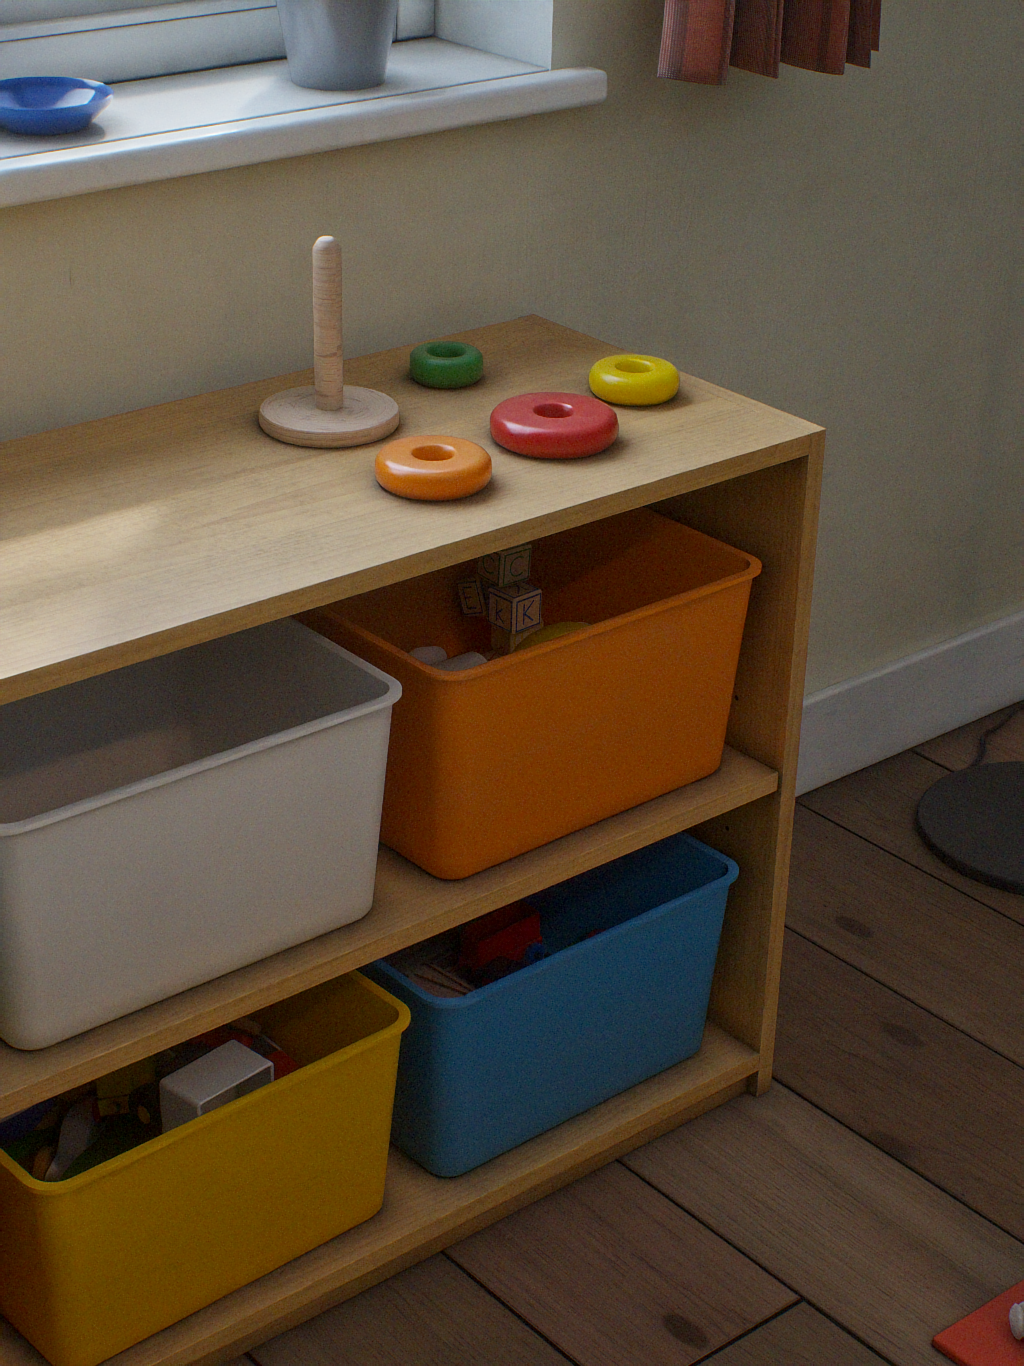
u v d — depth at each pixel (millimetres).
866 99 2340
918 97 2388
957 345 2573
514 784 1833
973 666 2784
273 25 2058
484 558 2072
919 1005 2298
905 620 2692
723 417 1900
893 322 2490
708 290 2293
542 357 2022
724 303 2314
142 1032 1654
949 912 2448
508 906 2205
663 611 1865
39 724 1876
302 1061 1978
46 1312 1729
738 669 2017
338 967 1750
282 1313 1843
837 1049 2228
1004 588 2796
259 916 1712
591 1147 2024
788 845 2051
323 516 1701
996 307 2594
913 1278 1945
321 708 1796
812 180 2332
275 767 1660
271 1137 1790
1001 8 2421
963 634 2766
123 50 1973
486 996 1880
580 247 2164
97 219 1829
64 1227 1678
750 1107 2146
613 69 2113
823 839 2576
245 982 1712
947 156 2450
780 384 2409
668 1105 2074
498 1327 1883
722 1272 1945
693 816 1958
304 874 1724
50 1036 1628
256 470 1777
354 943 1761
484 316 2119
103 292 1856
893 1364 1856
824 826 2601
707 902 2040
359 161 1969
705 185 2239
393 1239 1900
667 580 2014
